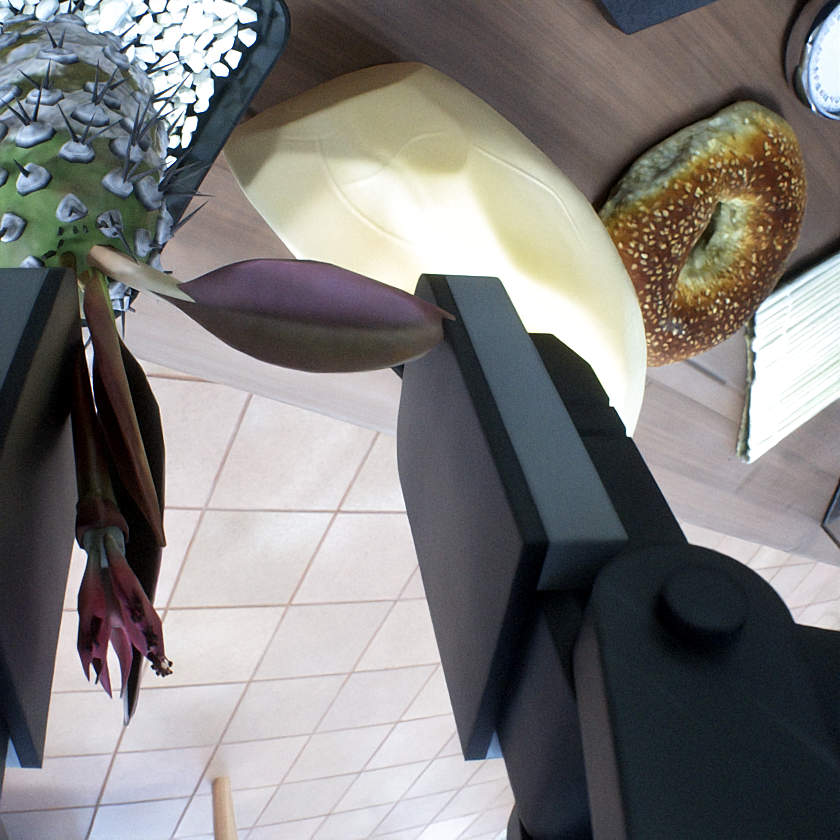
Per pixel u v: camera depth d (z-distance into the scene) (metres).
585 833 0.051
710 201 0.288
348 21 0.219
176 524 1.134
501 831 2.675
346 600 1.414
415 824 2.281
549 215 0.187
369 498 1.271
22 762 0.057
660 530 0.060
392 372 0.312
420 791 2.121
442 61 0.240
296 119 0.183
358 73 0.219
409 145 0.176
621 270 0.211
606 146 0.286
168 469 1.066
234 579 1.259
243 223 0.247
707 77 0.284
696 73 0.281
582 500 0.056
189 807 1.676
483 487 0.060
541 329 0.186
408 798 2.121
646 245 0.287
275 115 0.200
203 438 1.059
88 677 0.061
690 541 1.835
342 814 2.018
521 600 0.055
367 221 0.173
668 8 0.234
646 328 0.308
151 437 0.081
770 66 0.292
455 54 0.240
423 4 0.225
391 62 0.233
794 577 2.309
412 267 0.173
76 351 0.078
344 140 0.178
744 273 0.320
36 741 0.056
